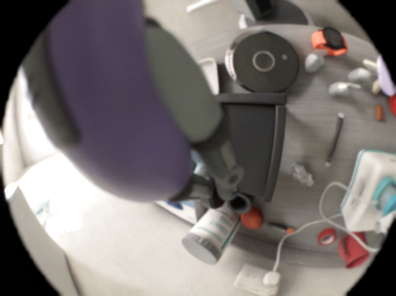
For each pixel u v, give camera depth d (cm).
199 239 23.9
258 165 16.0
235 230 29.5
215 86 27.6
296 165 21.5
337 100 14.0
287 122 21.8
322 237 19.5
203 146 5.2
